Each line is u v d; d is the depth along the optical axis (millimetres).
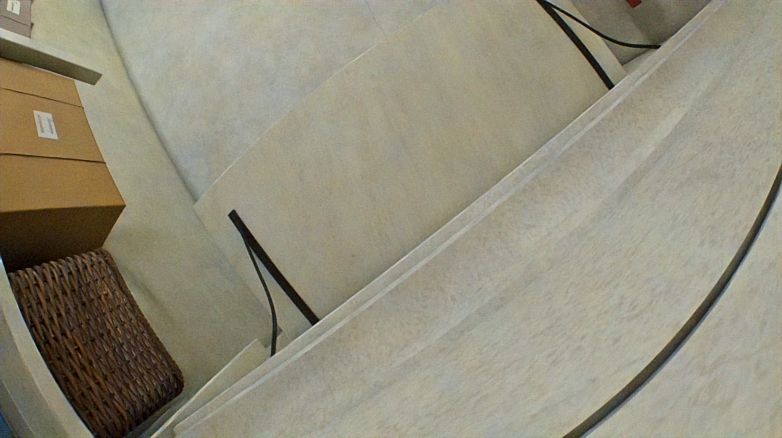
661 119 175
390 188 534
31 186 233
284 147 531
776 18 100
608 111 196
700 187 103
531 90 511
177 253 893
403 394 155
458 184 531
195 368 671
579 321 109
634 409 58
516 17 496
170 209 987
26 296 187
